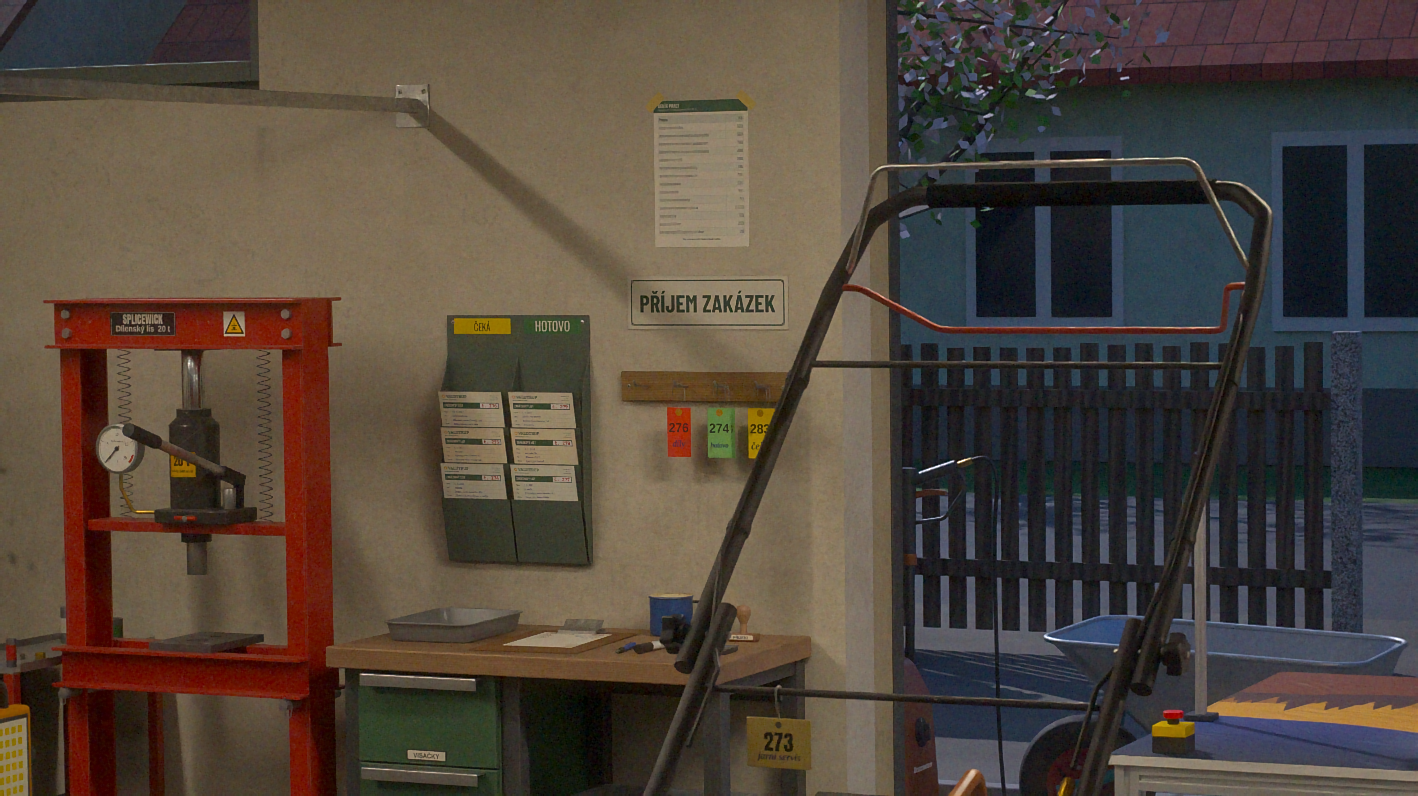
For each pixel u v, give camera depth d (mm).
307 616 6867
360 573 7297
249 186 7363
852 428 6854
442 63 7148
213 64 7488
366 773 6759
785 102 6826
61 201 7570
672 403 6966
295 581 6874
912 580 9335
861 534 6903
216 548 7447
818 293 6818
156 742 7474
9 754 4875
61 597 7626
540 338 7081
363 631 7302
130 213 7495
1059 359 13815
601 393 7033
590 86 7006
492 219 7118
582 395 7011
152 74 7556
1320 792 6551
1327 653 9421
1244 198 3718
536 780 6827
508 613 7036
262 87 7336
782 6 6817
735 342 6900
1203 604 7135
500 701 6685
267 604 7400
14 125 7612
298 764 6894
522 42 7067
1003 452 13937
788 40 6816
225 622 7447
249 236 7369
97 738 7211
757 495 3624
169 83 7539
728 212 6889
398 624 6846
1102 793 9413
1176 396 13586
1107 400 13708
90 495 7180
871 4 6923
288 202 7324
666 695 6962
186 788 7513
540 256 7075
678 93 6924
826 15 6779
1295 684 7675
